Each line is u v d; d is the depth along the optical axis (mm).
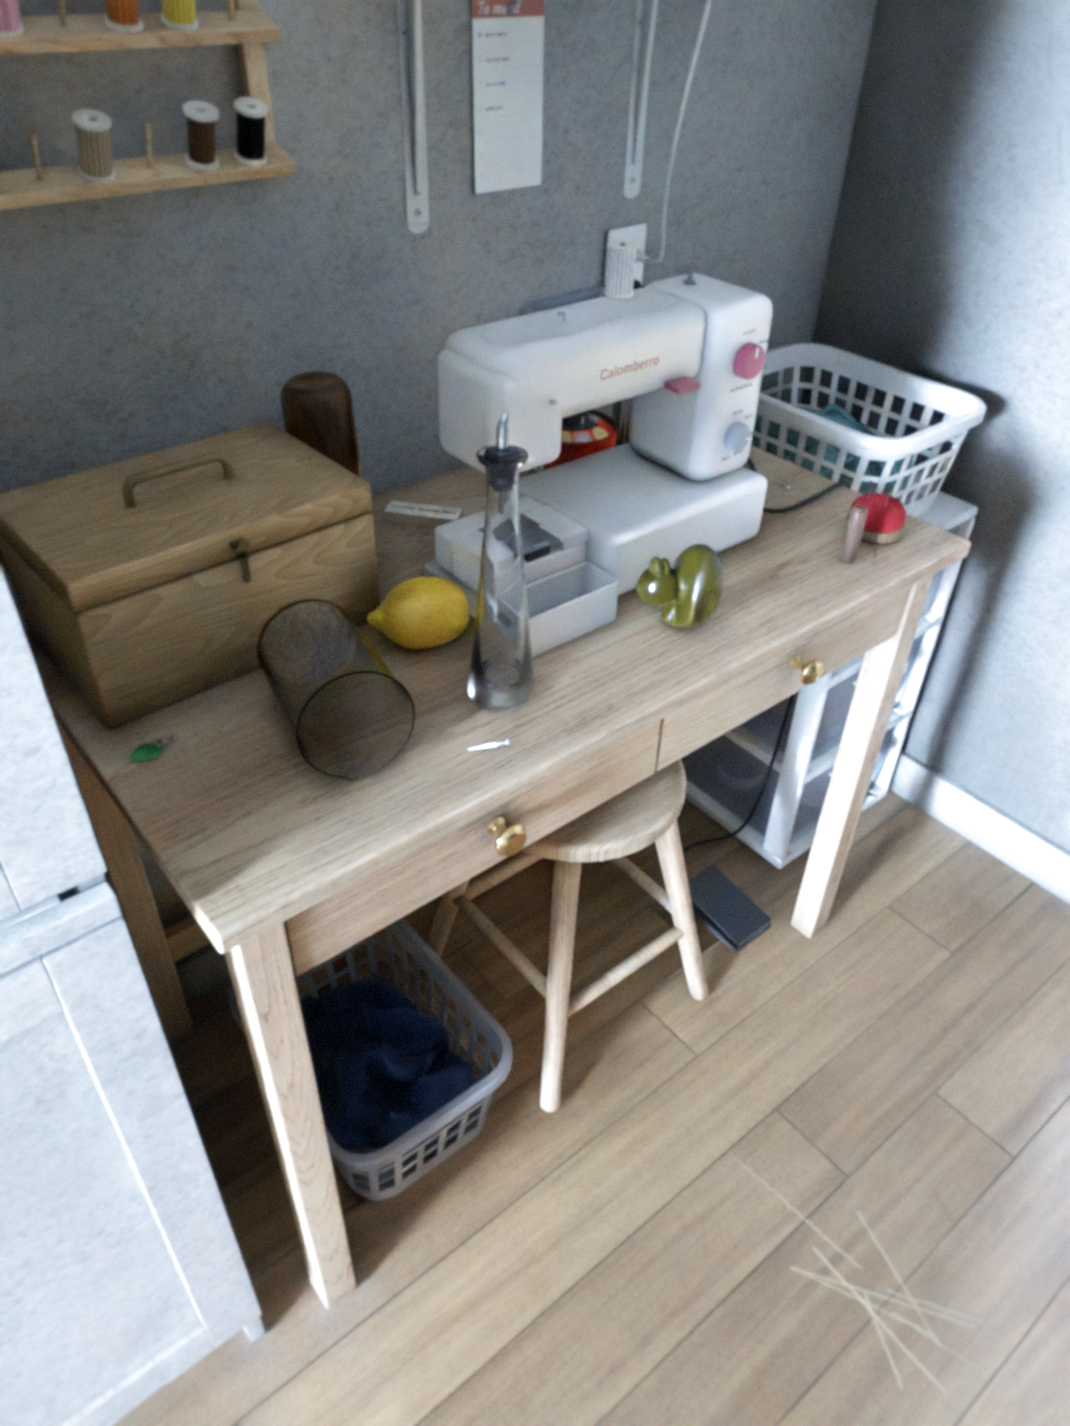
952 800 1882
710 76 1335
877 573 1184
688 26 1275
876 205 1575
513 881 1780
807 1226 1321
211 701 965
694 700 1013
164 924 1467
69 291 975
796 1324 1229
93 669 885
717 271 1525
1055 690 1650
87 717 942
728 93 1369
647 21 1221
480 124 1157
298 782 879
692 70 1164
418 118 1099
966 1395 1173
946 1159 1397
